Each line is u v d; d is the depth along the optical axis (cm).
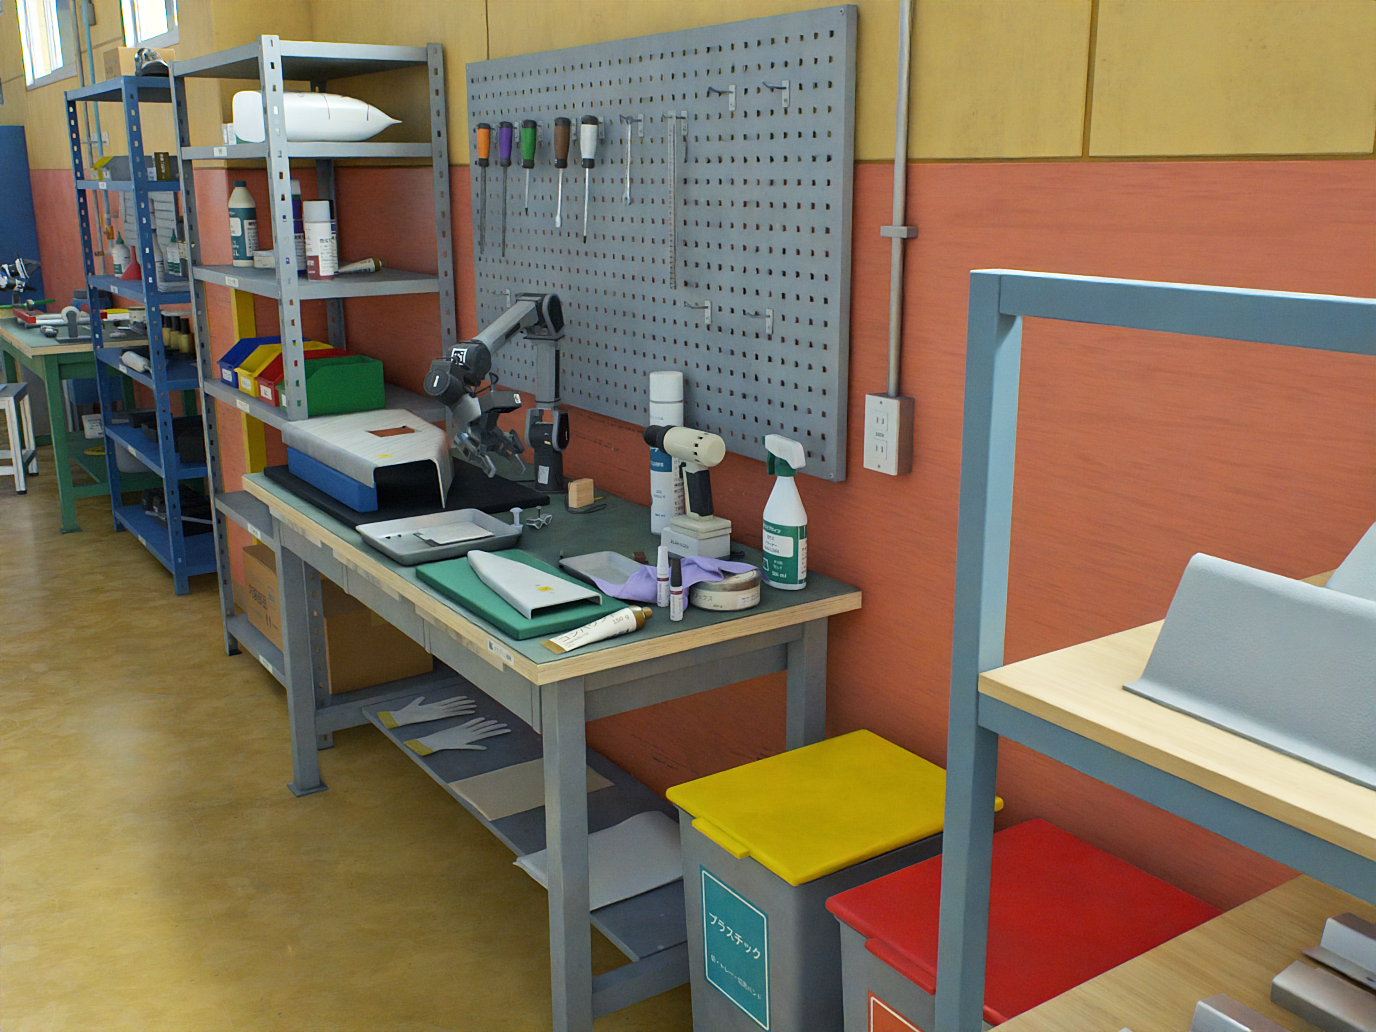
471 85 317.5
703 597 215.2
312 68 353.2
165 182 452.0
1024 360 190.4
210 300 442.6
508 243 313.1
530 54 291.3
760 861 183.5
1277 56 152.6
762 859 183.0
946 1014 115.1
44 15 786.8
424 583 230.5
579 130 278.5
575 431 305.9
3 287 620.1
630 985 221.2
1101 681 104.1
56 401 555.4
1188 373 168.2
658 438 243.3
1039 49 180.6
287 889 285.5
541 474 292.6
